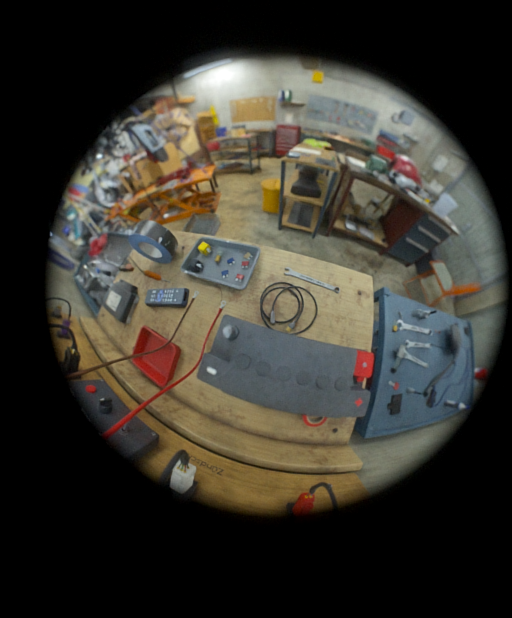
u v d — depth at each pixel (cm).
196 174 136.5
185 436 11.8
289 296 30.8
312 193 106.2
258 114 200.9
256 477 7.4
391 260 148.6
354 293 31.5
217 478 5.8
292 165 270.3
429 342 28.5
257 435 17.4
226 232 156.0
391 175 85.0
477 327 71.8
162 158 88.9
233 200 188.1
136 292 28.5
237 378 9.9
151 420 9.9
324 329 27.8
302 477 7.9
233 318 14.1
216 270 32.8
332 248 149.8
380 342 29.8
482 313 67.4
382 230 145.1
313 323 28.3
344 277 33.4
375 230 143.3
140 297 28.9
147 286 30.5
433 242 92.3
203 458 8.2
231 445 12.9
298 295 31.0
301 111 179.8
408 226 97.3
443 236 79.3
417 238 100.9
